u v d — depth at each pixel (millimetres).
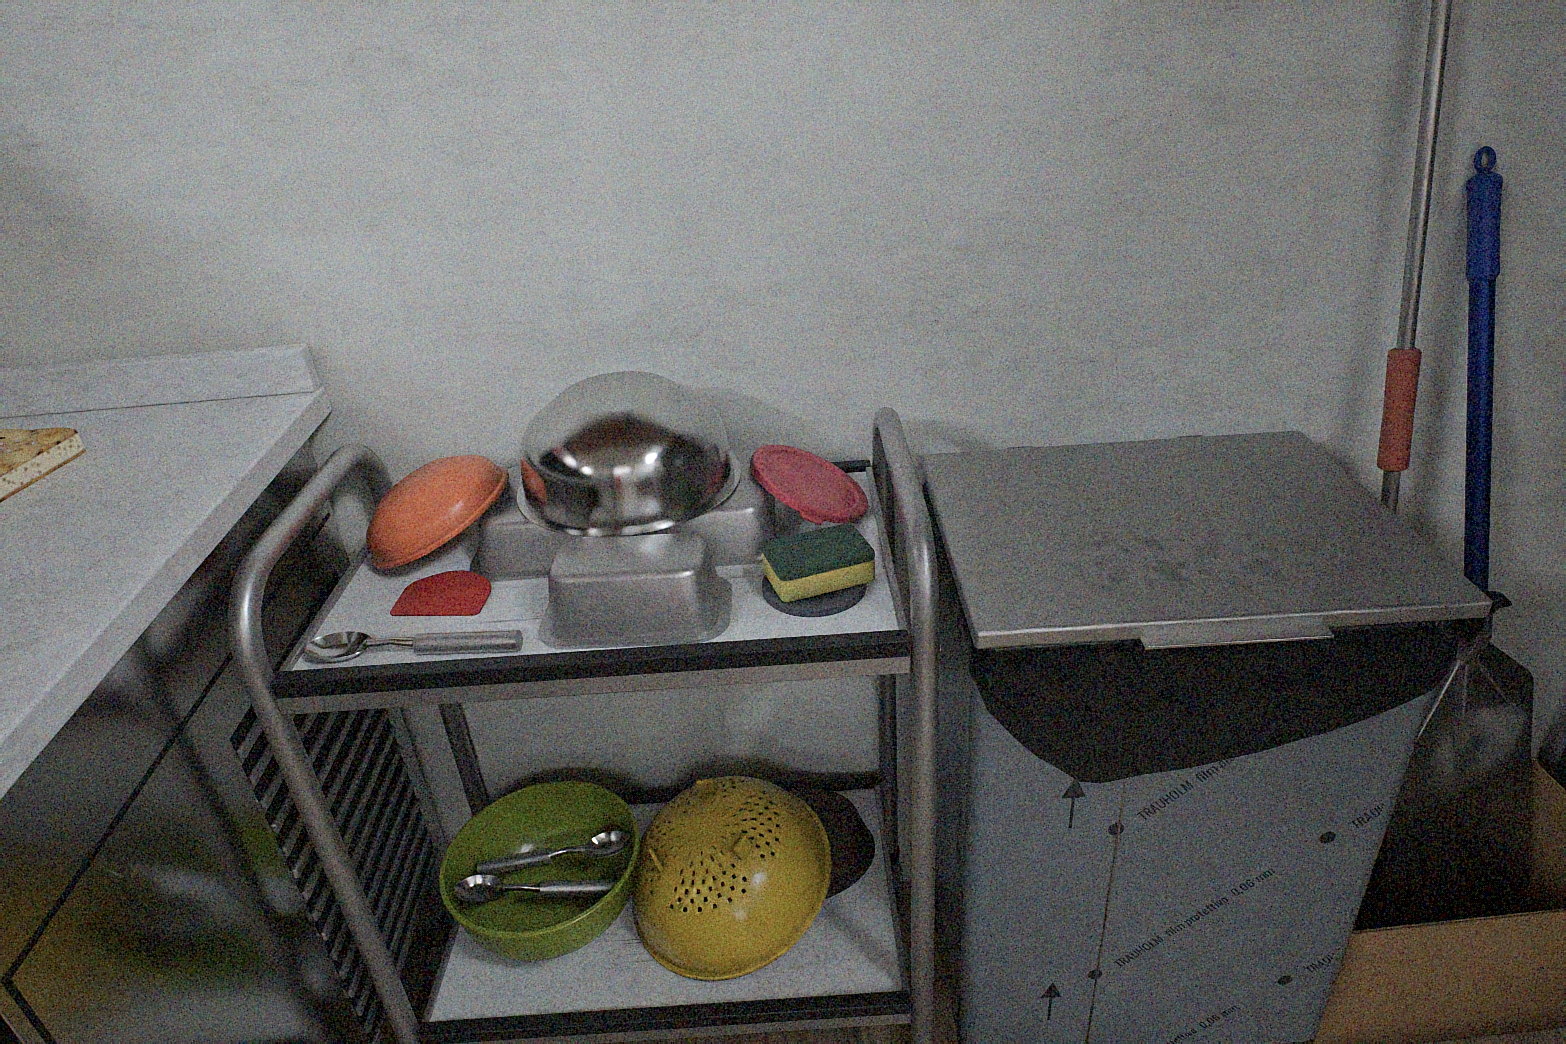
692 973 1140
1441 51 950
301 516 932
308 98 953
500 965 1183
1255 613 838
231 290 1038
